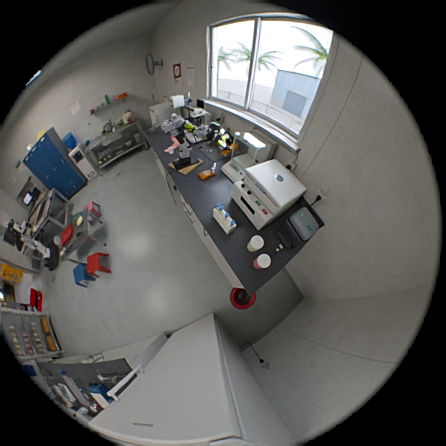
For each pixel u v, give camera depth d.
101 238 1.681
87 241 1.650
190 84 0.971
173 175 0.963
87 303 1.240
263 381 0.473
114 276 1.463
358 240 0.479
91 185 2.191
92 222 1.797
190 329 1.034
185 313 1.332
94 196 2.044
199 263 1.580
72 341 0.848
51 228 1.735
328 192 0.595
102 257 1.559
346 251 0.595
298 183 0.644
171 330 1.234
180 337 0.904
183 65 0.756
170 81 1.187
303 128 0.505
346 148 0.342
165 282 1.476
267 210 0.665
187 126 0.688
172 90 1.341
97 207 1.926
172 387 0.239
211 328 0.802
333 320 0.577
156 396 0.181
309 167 0.639
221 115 0.999
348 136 0.291
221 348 0.543
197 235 1.725
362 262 0.467
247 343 1.161
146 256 1.599
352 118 0.205
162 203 1.927
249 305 1.265
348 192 0.457
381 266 0.306
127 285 1.429
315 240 0.866
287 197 0.595
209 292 1.441
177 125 0.675
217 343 0.535
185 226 1.775
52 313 0.954
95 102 1.104
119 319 1.225
